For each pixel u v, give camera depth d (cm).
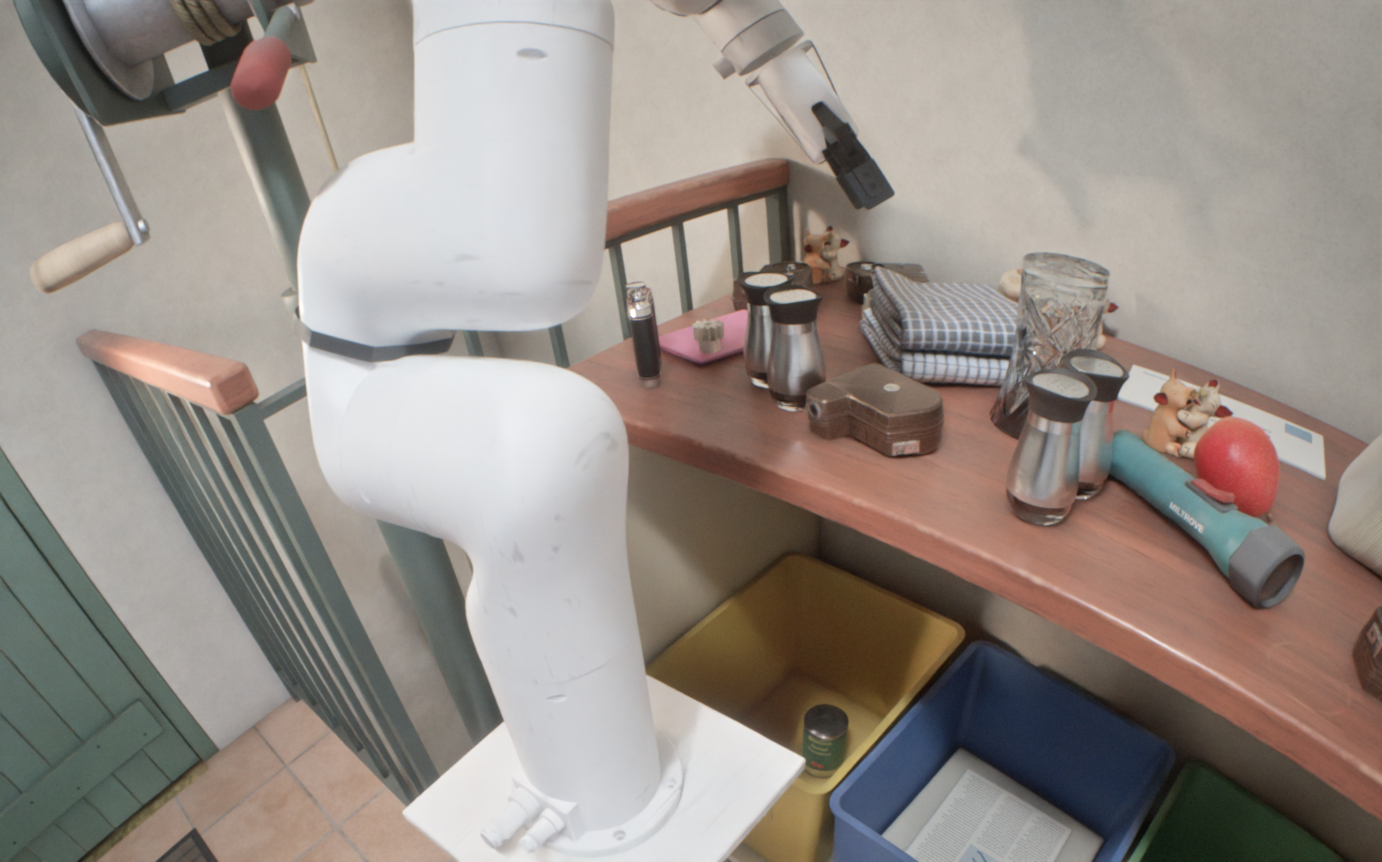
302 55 36.4
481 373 30.8
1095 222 59.2
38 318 94.8
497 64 20.7
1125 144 50.3
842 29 61.2
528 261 25.9
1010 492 47.6
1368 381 46.3
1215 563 43.0
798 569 124.4
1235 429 41.5
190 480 104.1
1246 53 34.8
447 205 24.6
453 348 152.9
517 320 28.6
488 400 29.8
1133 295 61.9
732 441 60.6
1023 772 111.9
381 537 169.6
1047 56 48.7
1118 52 43.4
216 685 160.5
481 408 29.9
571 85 21.9
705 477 99.4
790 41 47.4
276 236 50.8
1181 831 92.2
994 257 71.6
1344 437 50.7
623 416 66.7
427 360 33.6
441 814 57.0
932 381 61.7
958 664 102.3
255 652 163.2
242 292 116.4
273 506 76.9
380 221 26.4
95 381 108.0
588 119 23.2
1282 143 38.3
